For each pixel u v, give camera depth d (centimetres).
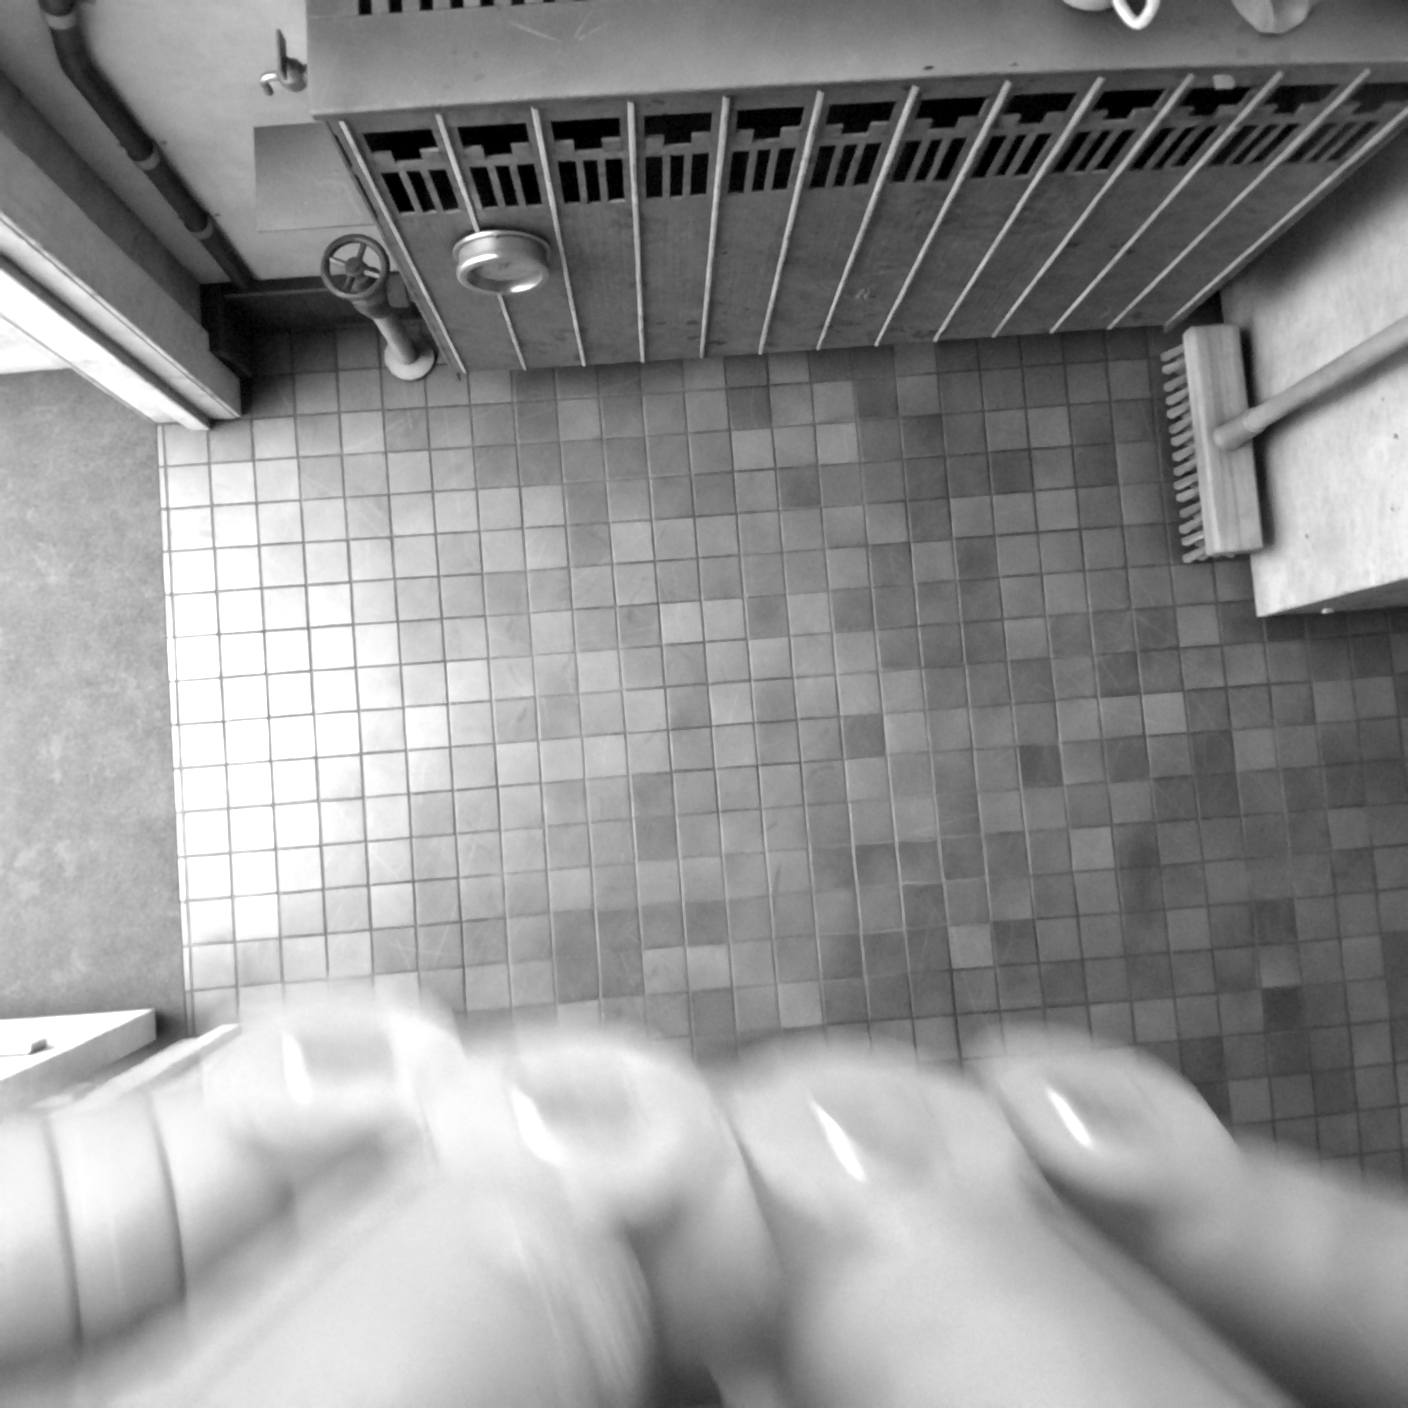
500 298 122.7
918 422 161.4
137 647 155.7
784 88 88.2
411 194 100.7
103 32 97.5
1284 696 160.4
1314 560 146.1
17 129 103.8
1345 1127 156.7
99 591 156.0
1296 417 147.5
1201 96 121.3
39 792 153.9
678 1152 8.4
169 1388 6.1
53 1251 7.7
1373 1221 8.6
